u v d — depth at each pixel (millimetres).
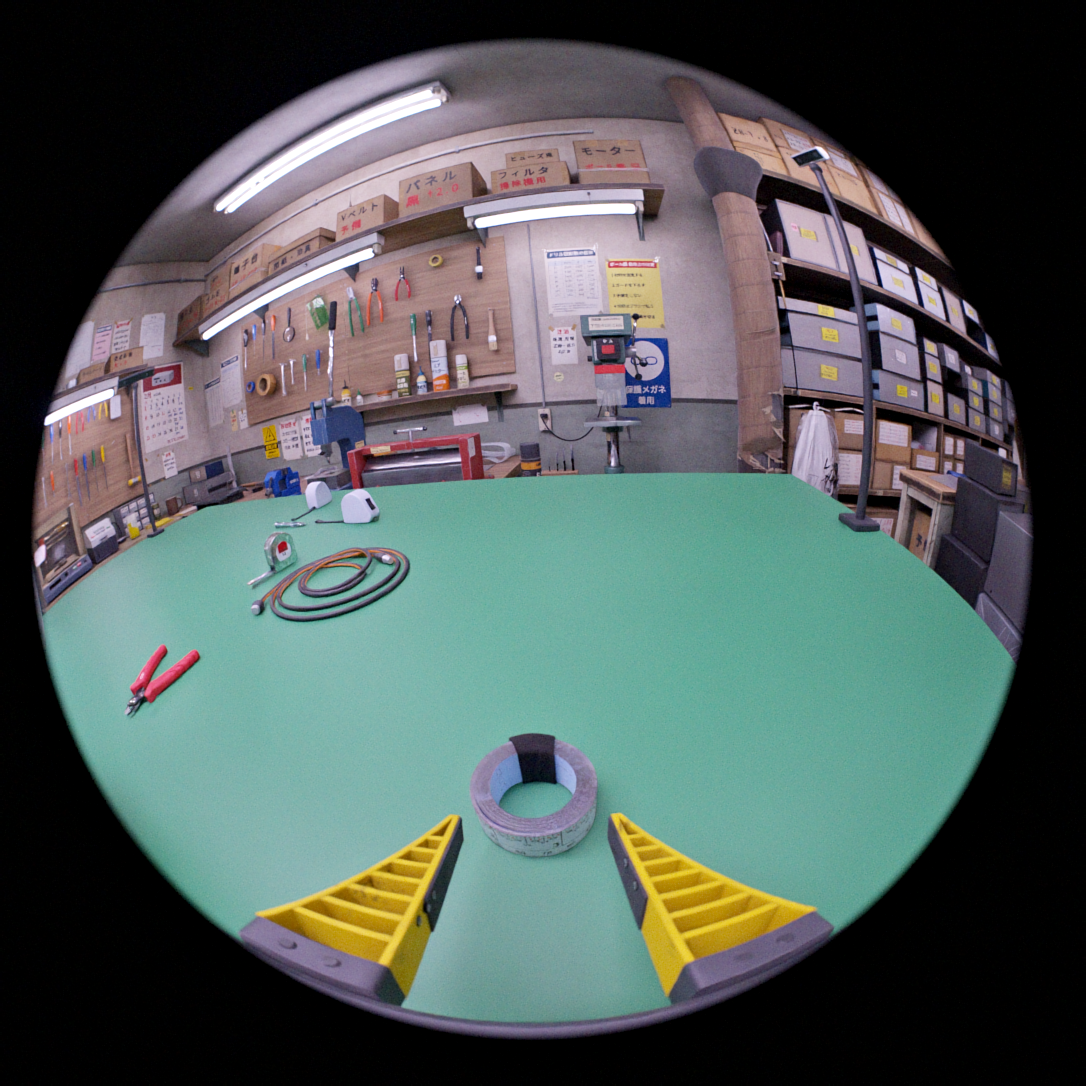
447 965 90
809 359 1011
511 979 84
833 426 1070
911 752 138
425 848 103
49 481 607
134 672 265
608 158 916
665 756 210
